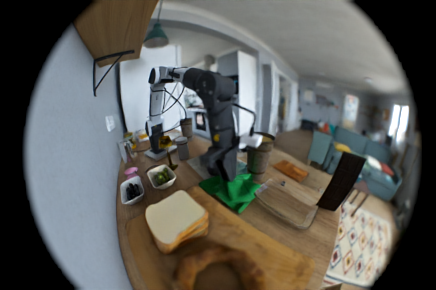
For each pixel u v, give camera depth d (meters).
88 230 0.064
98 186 0.171
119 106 0.794
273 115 2.407
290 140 3.141
